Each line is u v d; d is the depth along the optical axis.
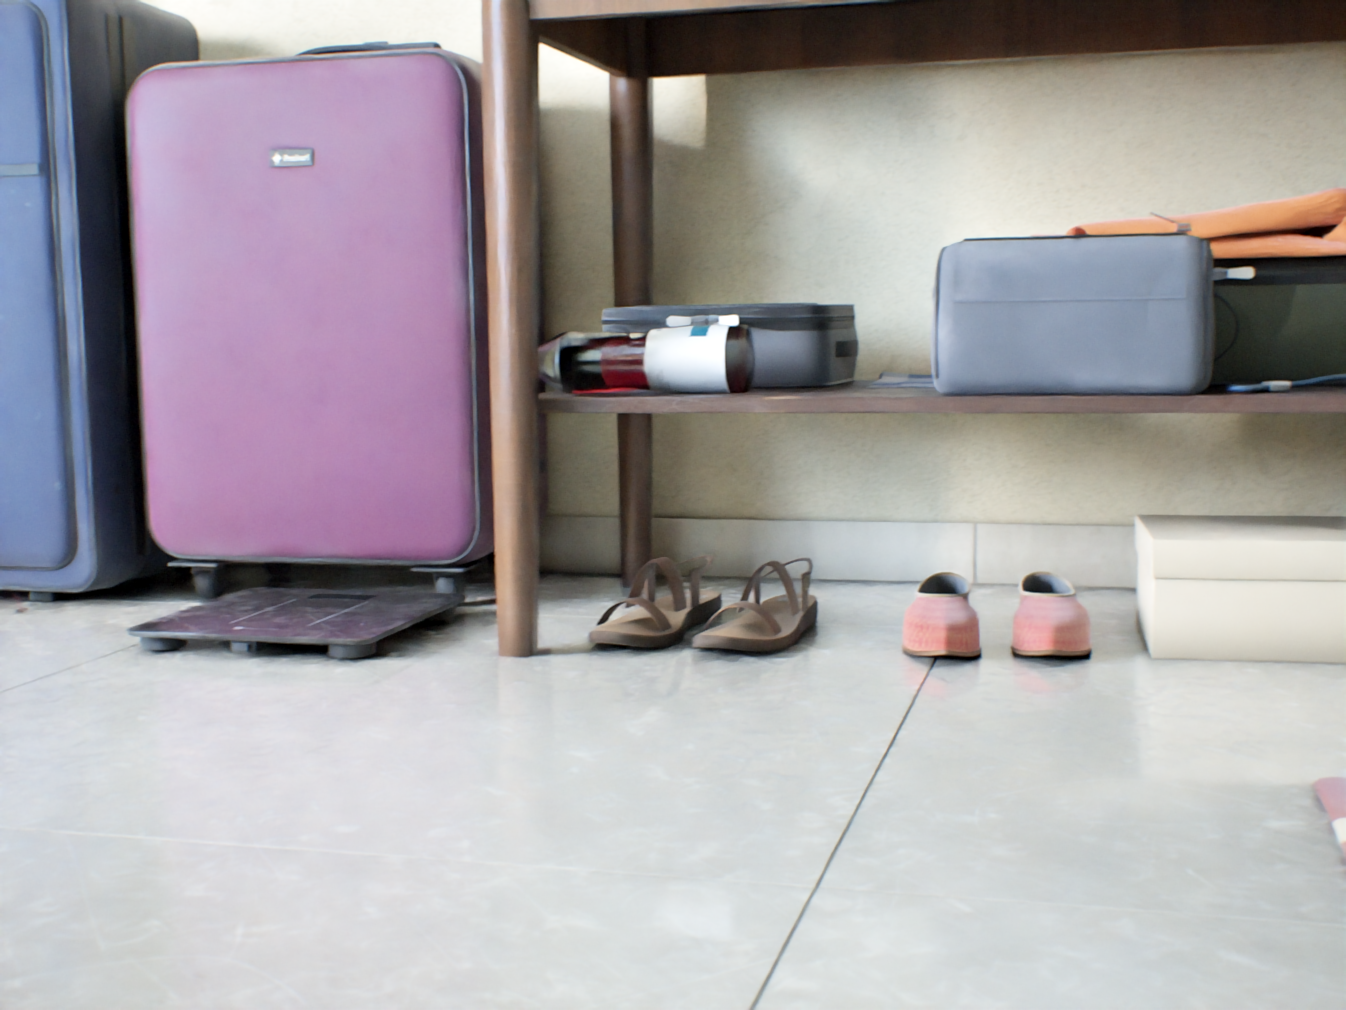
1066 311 1.591
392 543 1.970
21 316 2.010
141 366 2.030
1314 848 1.076
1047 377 1.604
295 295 1.963
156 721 1.463
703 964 0.901
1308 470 2.000
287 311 1.968
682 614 1.832
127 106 1.995
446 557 1.962
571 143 2.186
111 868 1.074
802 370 1.820
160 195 1.990
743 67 2.028
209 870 1.067
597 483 2.231
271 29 2.275
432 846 1.108
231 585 2.197
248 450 2.001
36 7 1.965
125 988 0.881
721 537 2.188
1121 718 1.420
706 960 0.907
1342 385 1.689
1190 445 2.032
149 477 2.044
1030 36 1.939
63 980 0.893
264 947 0.936
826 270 2.120
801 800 1.198
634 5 1.612
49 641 1.835
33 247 1.994
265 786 1.256
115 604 2.065
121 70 2.063
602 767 1.293
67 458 2.024
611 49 1.975
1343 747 1.317
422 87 1.897
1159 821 1.137
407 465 1.954
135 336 2.100
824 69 2.014
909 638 1.688
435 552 1.960
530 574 1.708
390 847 1.107
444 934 0.951
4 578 2.069
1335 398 1.527
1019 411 1.601
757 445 2.169
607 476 2.226
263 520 2.007
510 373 1.679
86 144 2.000
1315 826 1.120
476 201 1.916
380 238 1.930
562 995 0.863
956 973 0.884
